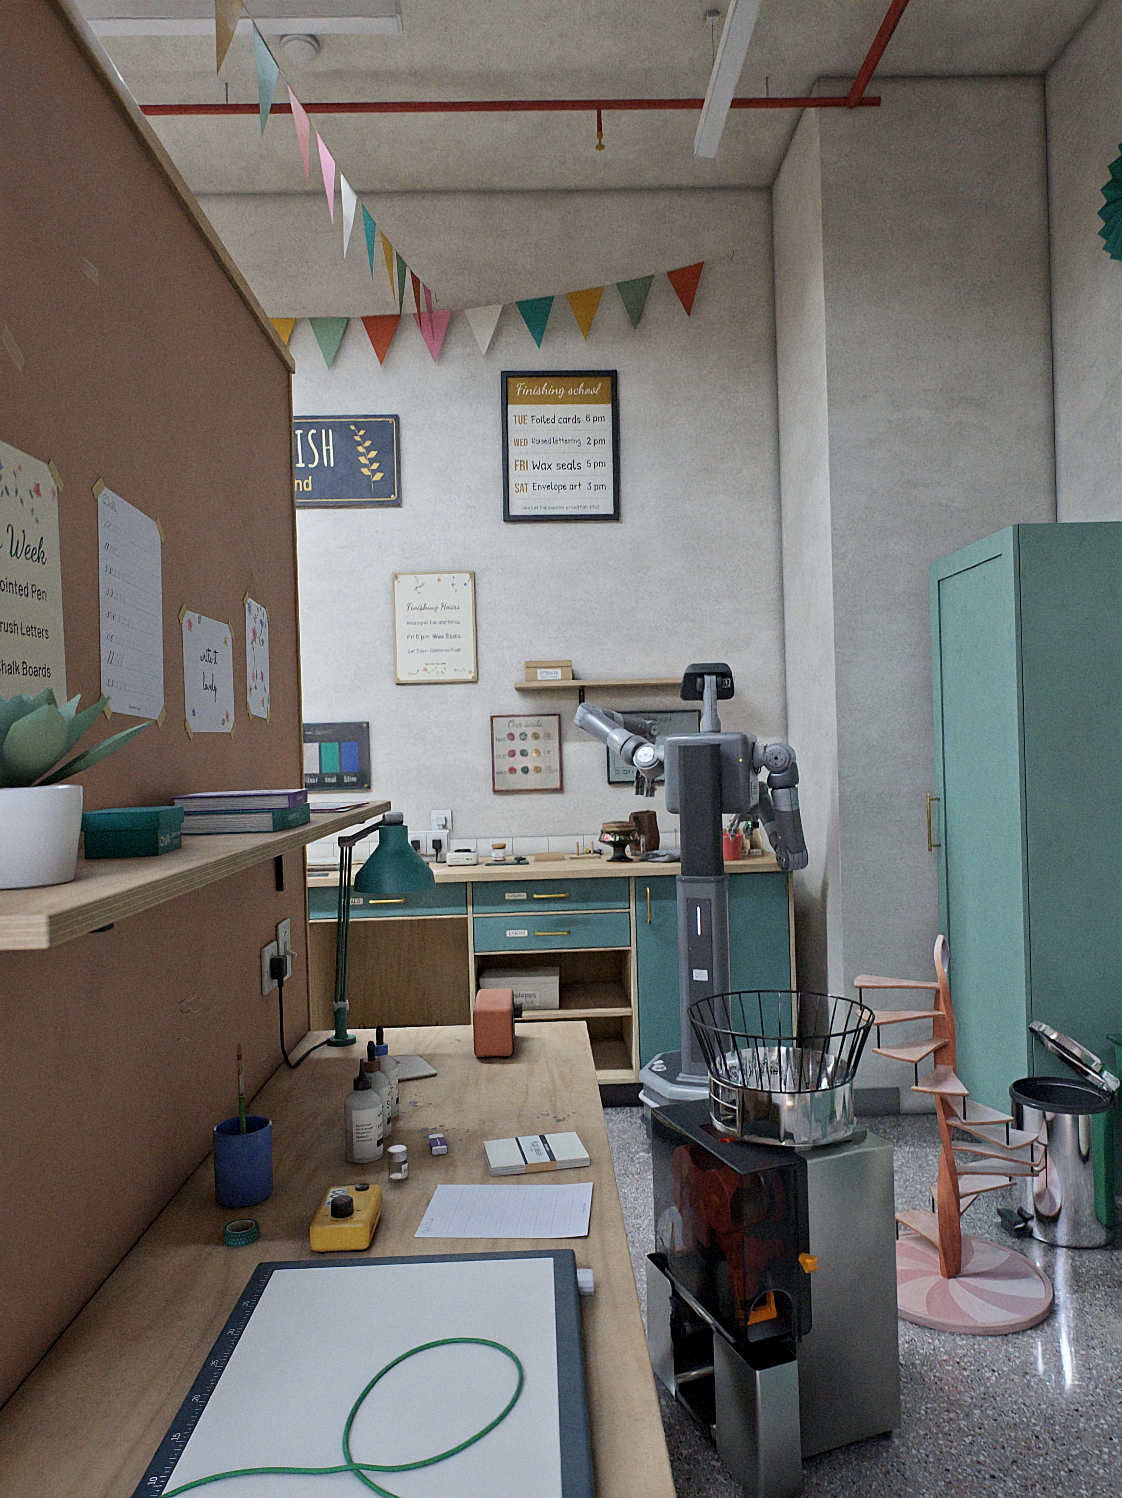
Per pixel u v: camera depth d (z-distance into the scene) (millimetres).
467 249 4258
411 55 3422
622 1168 3224
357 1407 853
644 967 3745
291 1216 1293
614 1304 1066
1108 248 3219
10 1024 964
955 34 3398
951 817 3421
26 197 1044
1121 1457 1869
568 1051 1968
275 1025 1918
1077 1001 2923
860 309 3602
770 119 3830
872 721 3609
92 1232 1124
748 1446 1801
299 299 4239
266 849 1138
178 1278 1146
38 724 736
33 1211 997
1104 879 2924
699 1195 2004
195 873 900
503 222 4262
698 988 3242
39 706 774
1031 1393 2059
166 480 1425
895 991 3615
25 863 761
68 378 1128
